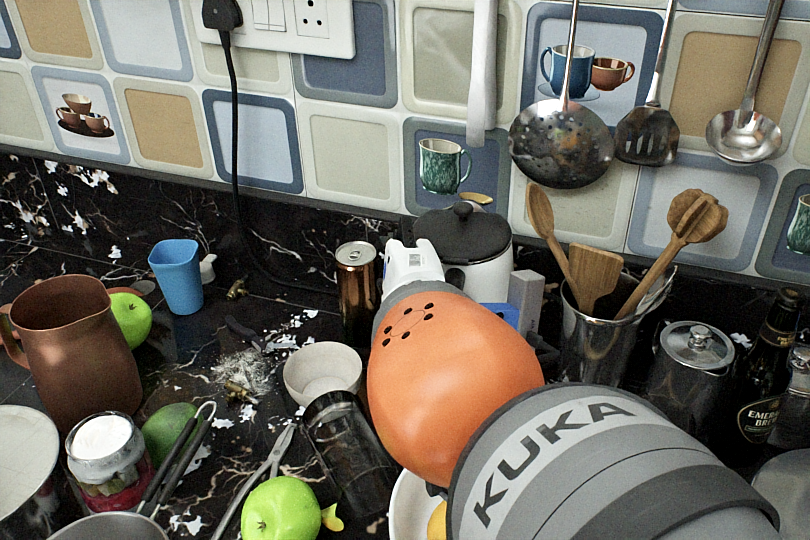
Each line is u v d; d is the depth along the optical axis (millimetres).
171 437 777
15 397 917
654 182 843
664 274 785
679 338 835
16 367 962
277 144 1000
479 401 446
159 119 1046
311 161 995
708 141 742
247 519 691
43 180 1186
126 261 1162
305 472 816
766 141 742
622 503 280
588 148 806
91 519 673
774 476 719
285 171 1023
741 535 281
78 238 1220
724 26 722
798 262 839
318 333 1012
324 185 1013
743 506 296
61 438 861
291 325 1027
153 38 968
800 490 704
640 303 807
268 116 977
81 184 1160
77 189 1170
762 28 696
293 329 1020
